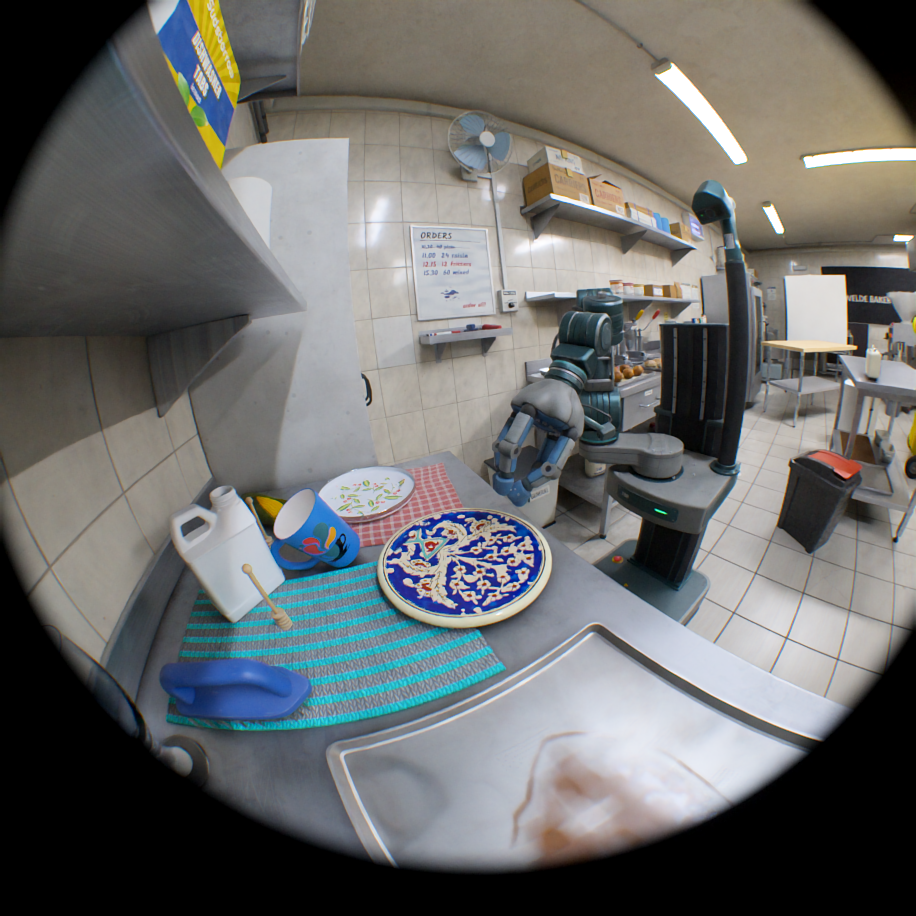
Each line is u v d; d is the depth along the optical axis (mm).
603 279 2072
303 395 612
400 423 1484
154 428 319
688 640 170
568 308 1769
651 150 1770
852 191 972
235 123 572
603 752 83
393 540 379
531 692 161
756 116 886
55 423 90
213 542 217
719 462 574
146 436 289
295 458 613
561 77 1076
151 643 101
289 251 555
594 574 309
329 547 320
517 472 1481
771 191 1830
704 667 130
